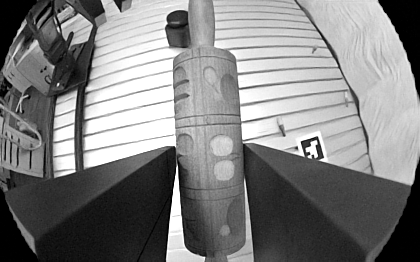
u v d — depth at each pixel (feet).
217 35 1.689
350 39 1.350
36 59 3.049
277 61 1.612
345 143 1.392
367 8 0.800
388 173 1.042
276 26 1.762
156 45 1.652
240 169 0.283
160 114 1.450
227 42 1.663
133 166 0.166
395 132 0.928
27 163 3.088
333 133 1.419
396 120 0.913
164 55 1.614
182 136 0.283
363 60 1.211
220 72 0.273
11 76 3.004
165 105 1.472
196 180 0.263
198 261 1.132
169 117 1.466
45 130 4.453
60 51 1.181
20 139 2.841
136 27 1.757
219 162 0.263
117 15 1.831
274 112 1.464
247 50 1.639
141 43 1.688
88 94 1.506
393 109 0.934
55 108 1.469
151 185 0.188
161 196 0.220
